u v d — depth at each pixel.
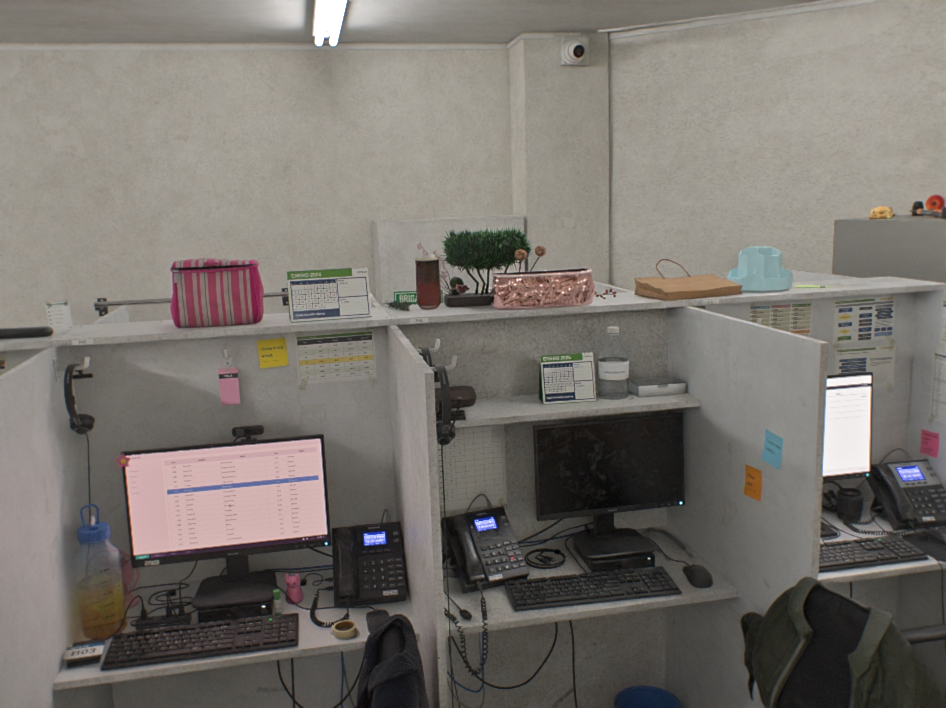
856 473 2.522
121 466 2.057
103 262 4.001
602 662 2.621
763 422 1.981
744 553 2.115
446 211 4.284
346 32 3.794
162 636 1.977
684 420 2.404
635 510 2.350
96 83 3.862
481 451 2.421
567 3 3.376
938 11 3.317
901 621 2.793
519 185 4.180
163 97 3.929
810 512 1.817
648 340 2.465
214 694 2.387
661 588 2.137
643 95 4.002
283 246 4.153
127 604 2.166
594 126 4.076
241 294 2.143
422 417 1.657
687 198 3.975
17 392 1.748
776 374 1.911
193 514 2.105
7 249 3.908
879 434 2.680
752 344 2.005
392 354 2.172
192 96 3.953
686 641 2.496
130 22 3.434
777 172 3.741
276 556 2.354
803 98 3.632
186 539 2.108
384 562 2.177
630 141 4.075
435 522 1.635
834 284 2.595
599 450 2.308
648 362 2.477
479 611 2.087
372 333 2.298
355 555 2.193
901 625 2.794
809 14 3.563
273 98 4.026
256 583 2.174
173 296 2.137
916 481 2.554
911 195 3.477
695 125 3.897
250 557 2.339
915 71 3.393
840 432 2.493
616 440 2.315
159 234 4.029
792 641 1.762
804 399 1.809
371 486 2.374
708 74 3.826
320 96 4.067
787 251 3.776
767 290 2.452
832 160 3.613
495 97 4.234
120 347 2.175
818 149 3.635
